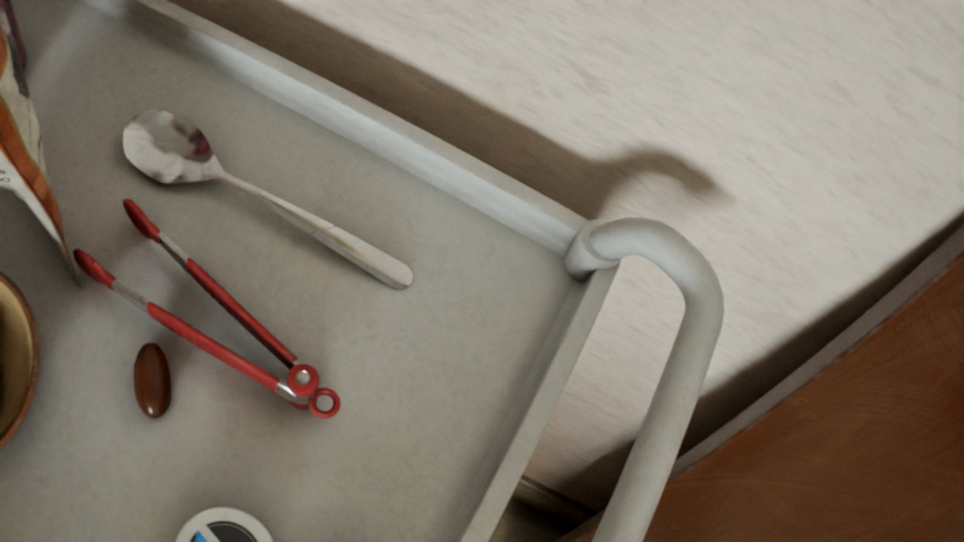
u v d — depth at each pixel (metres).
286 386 0.352
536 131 0.478
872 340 0.408
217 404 0.362
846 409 0.459
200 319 0.382
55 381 0.346
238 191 0.423
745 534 0.625
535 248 0.448
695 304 0.377
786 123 0.376
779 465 0.532
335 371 0.386
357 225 0.430
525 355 0.414
